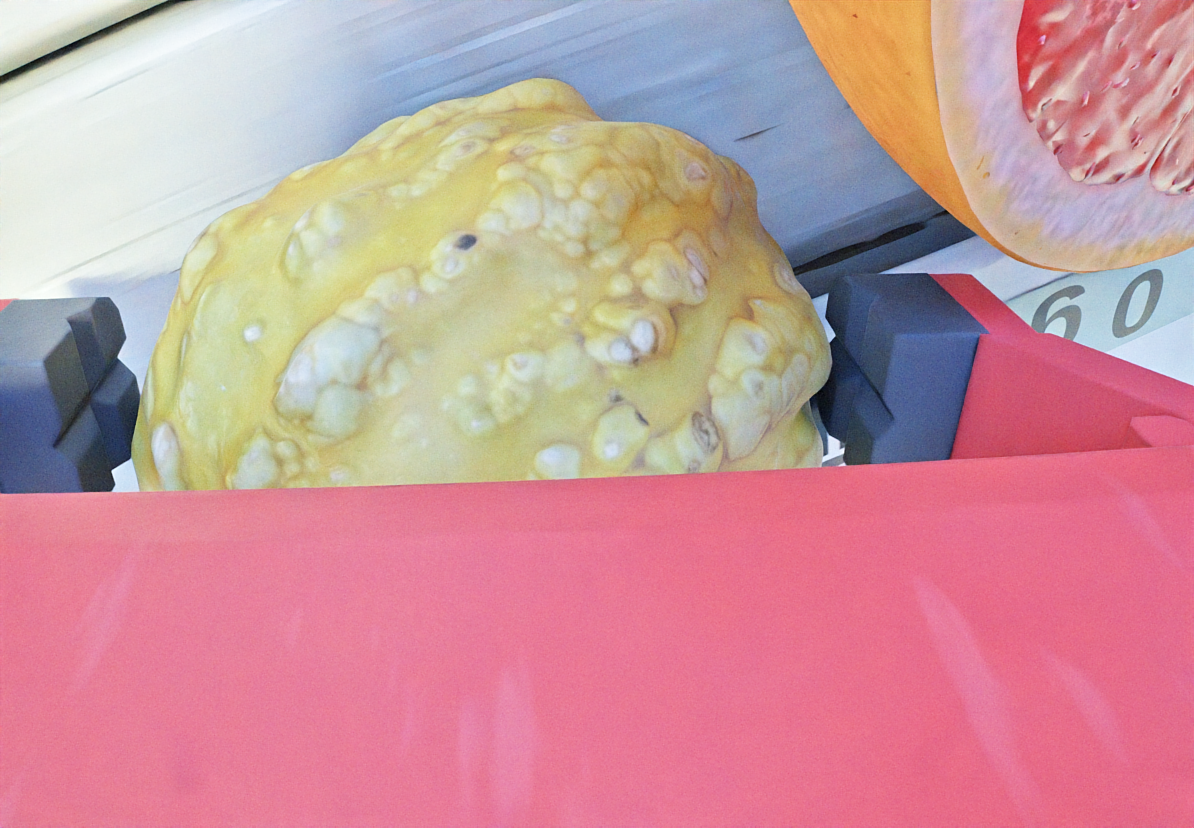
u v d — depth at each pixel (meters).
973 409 0.082
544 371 0.070
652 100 0.115
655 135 0.080
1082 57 0.056
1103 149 0.065
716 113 0.119
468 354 0.070
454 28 0.101
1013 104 0.056
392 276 0.070
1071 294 0.137
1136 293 0.143
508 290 0.072
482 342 0.071
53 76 0.093
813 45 0.067
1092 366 0.073
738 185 0.095
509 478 0.070
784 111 0.122
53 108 0.093
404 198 0.074
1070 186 0.066
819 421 0.135
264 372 0.072
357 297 0.069
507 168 0.075
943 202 0.065
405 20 0.099
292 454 0.070
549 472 0.071
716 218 0.084
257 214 0.080
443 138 0.081
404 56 0.101
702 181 0.082
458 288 0.070
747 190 0.097
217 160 0.103
